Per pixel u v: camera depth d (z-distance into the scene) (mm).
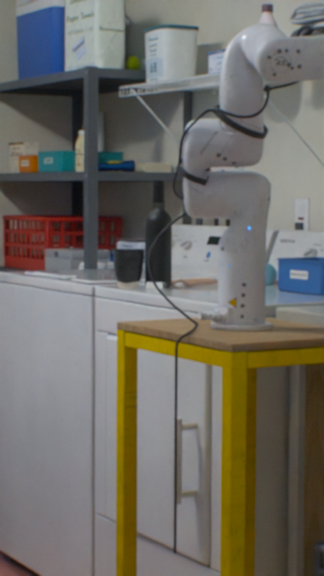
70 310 3683
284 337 2483
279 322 2768
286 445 3053
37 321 3882
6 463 4123
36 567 3944
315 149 3909
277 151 4082
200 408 3059
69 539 3735
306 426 3024
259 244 2605
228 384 2390
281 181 4068
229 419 2391
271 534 3049
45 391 3848
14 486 4073
